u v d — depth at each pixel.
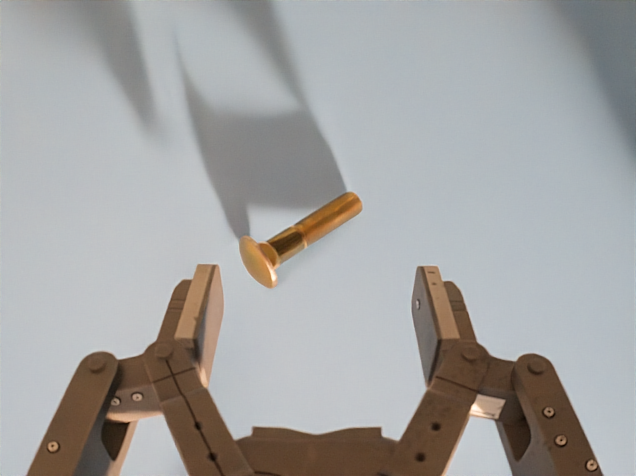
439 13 0.283
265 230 0.212
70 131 0.227
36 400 0.172
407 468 0.096
